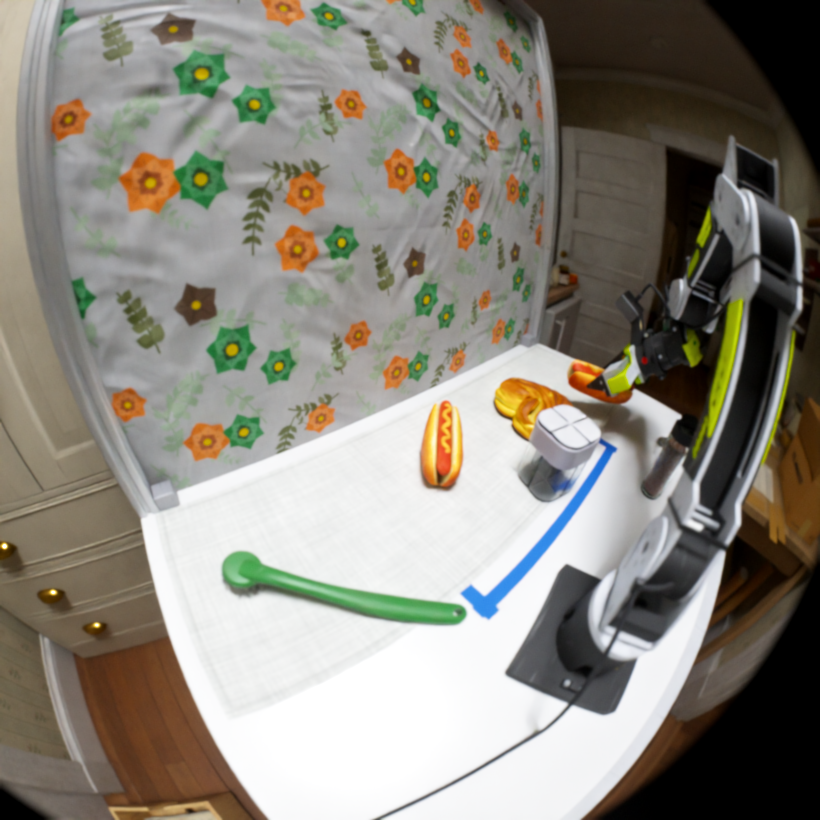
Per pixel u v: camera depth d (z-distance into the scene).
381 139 0.355
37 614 0.516
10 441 0.409
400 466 0.437
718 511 0.097
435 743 0.128
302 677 0.201
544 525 0.315
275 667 0.210
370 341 0.480
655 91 0.883
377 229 0.409
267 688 0.190
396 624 0.244
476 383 0.609
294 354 0.422
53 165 0.196
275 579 0.263
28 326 0.383
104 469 0.541
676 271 2.495
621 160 1.445
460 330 0.588
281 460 0.463
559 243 2.167
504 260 0.585
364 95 0.316
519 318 0.705
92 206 0.236
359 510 0.376
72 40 0.135
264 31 0.226
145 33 0.172
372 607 0.246
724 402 0.101
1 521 0.420
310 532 0.351
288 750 0.134
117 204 0.249
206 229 0.305
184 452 0.393
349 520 0.364
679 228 2.243
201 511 0.378
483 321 0.620
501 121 0.439
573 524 0.304
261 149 0.295
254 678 0.198
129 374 0.321
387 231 0.418
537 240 0.632
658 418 0.434
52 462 0.472
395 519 0.360
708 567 0.079
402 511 0.369
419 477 0.416
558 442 0.312
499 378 0.619
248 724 0.156
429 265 0.482
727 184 0.082
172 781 0.307
